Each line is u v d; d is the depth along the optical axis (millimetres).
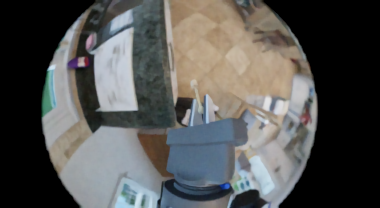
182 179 60
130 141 837
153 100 330
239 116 845
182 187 56
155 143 1056
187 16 650
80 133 224
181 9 565
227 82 1104
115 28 151
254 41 631
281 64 624
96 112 372
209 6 459
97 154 335
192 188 52
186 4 486
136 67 271
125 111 357
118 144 622
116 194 285
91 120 340
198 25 731
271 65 776
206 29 754
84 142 246
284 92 938
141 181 790
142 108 347
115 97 318
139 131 1091
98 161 317
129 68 255
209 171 56
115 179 401
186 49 938
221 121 72
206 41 857
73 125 174
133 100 312
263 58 774
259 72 933
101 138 426
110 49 213
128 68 255
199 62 1013
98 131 408
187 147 87
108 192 229
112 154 502
